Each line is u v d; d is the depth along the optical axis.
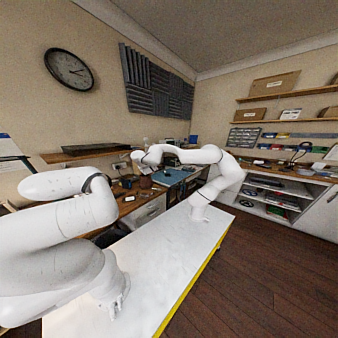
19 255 0.138
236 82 1.439
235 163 0.471
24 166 0.751
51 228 0.153
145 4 0.730
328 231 1.107
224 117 1.680
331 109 1.004
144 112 1.234
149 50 1.063
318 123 1.188
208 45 1.075
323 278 0.885
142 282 0.457
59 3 0.628
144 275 0.479
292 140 1.355
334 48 0.973
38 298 0.190
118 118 1.085
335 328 0.660
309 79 1.110
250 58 1.250
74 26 0.694
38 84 0.674
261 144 1.538
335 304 0.752
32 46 0.615
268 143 1.500
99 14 0.747
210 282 0.859
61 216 0.162
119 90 1.004
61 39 0.676
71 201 0.185
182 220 0.776
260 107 1.402
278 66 1.190
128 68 0.980
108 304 0.375
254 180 1.495
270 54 1.170
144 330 0.347
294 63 1.124
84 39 0.744
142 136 1.369
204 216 0.778
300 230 1.305
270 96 1.205
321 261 1.001
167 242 0.622
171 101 1.494
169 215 0.822
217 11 0.770
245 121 1.393
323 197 1.028
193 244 0.612
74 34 0.706
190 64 1.381
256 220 1.460
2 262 0.128
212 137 1.907
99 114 0.959
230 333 0.642
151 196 0.938
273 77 1.120
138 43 0.975
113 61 0.898
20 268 0.135
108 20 0.787
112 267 0.313
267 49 1.124
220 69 1.456
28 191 0.203
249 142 1.619
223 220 0.778
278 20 0.831
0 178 0.697
